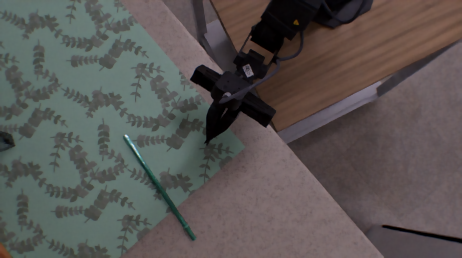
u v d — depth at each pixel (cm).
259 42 91.5
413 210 195.7
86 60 108.2
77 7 109.4
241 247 104.4
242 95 85.2
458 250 114.6
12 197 105.2
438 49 113.0
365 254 104.2
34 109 107.1
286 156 106.3
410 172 197.2
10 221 104.7
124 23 109.0
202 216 105.1
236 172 106.0
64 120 106.9
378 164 197.5
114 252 104.1
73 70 108.0
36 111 107.1
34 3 109.5
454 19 113.7
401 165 197.5
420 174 197.1
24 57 108.3
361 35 113.3
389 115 199.5
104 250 104.1
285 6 85.7
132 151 106.2
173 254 104.3
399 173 197.2
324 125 199.1
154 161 106.0
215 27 187.8
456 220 195.3
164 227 104.8
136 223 104.7
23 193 105.3
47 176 105.7
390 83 170.6
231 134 106.5
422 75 201.2
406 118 199.4
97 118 106.9
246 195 105.5
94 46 108.5
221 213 105.1
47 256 104.0
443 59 201.8
